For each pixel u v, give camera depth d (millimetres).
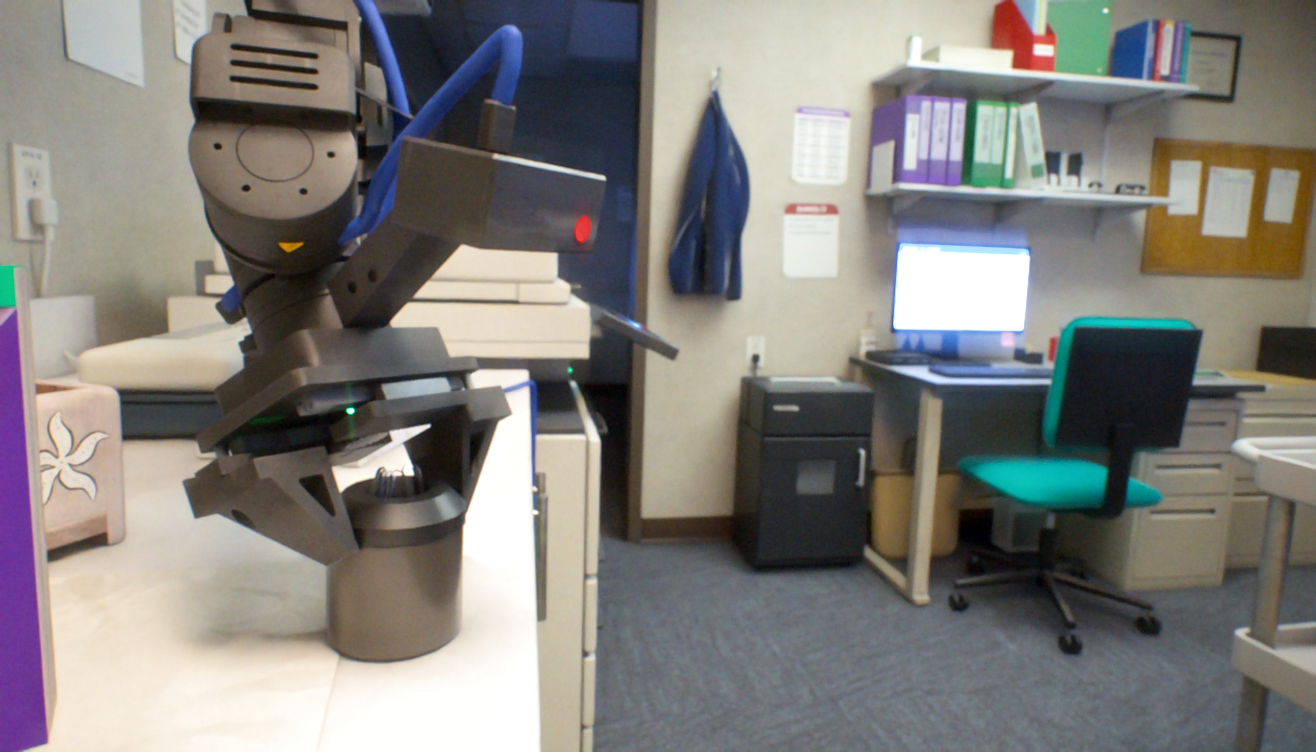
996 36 2855
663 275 2833
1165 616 2436
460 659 321
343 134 295
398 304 335
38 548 256
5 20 901
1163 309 3211
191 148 273
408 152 268
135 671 301
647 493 2930
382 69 346
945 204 2985
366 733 269
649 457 2913
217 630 336
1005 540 2940
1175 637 2295
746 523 2771
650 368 2870
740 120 2808
